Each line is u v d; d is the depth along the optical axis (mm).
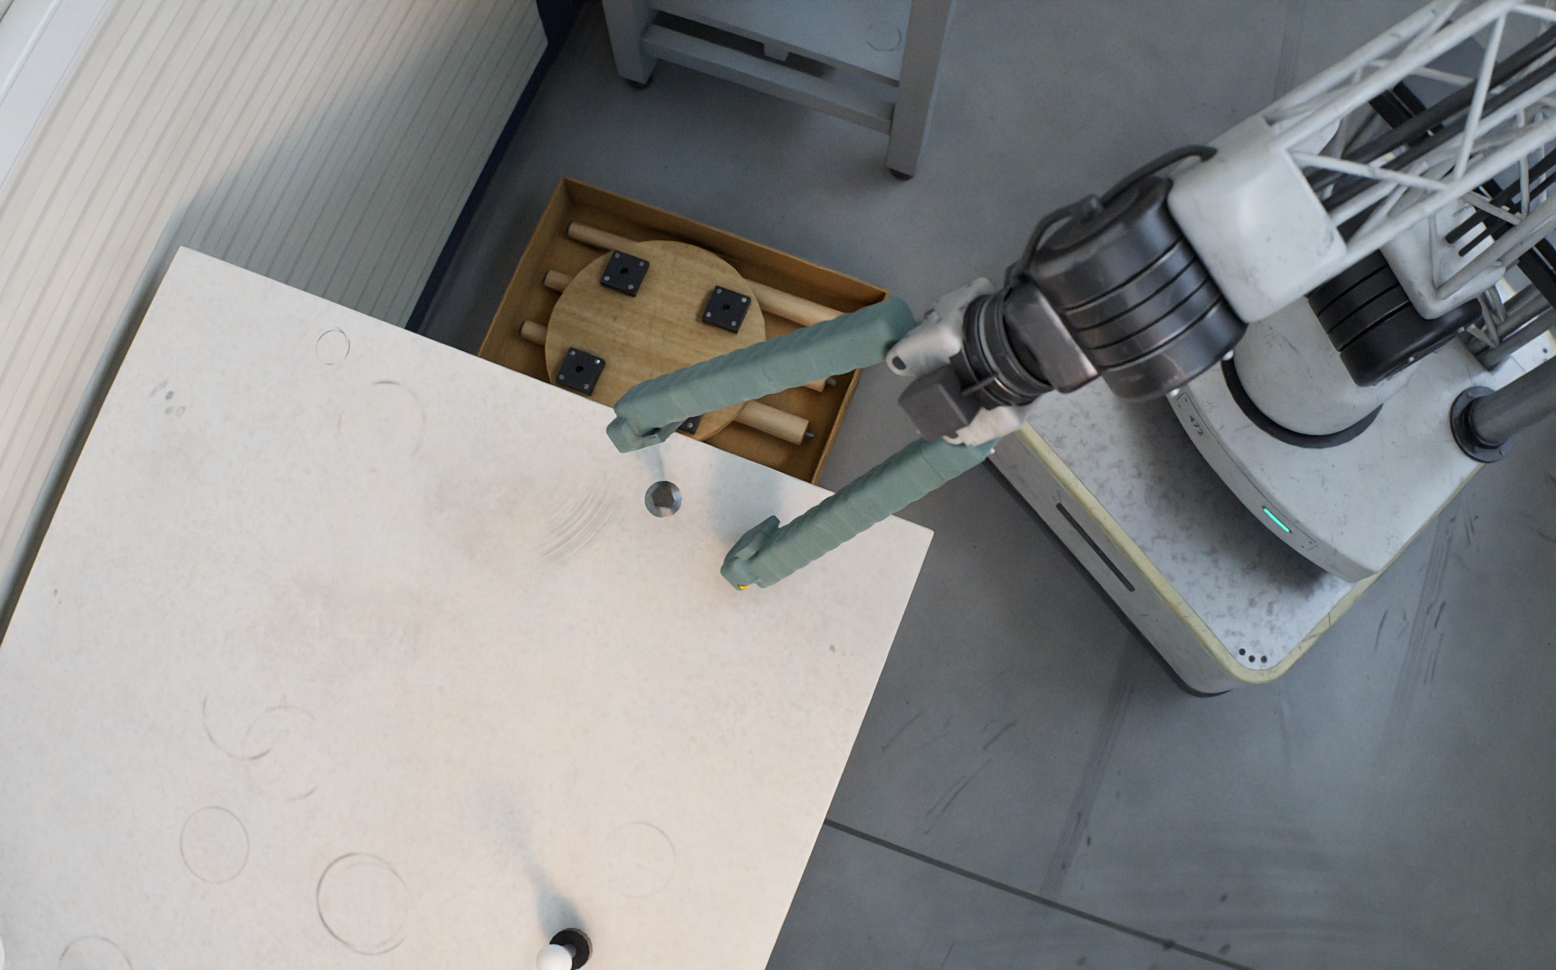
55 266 994
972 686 1764
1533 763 1741
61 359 1048
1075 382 724
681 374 936
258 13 1141
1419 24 625
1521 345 1353
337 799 1005
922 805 1731
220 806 1002
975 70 1958
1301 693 1764
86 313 1062
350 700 1022
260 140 1240
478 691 1025
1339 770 1741
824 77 1952
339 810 1003
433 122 1625
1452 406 1415
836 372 828
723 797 1010
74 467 1125
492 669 1028
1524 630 1783
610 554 1049
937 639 1777
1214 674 1549
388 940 982
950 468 827
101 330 1094
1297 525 1399
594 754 1016
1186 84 1959
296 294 1093
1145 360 664
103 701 1018
